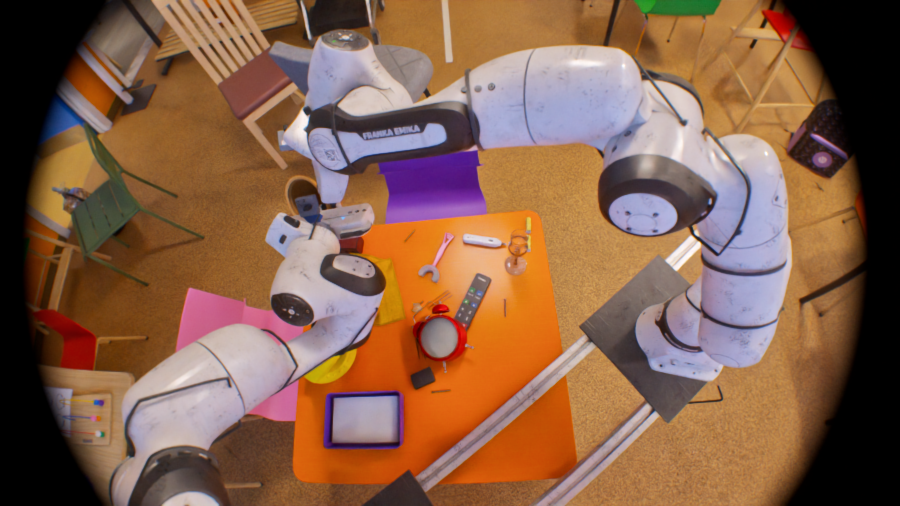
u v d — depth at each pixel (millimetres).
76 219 1728
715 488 1307
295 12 2597
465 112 397
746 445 1349
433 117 406
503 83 389
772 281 438
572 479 761
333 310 574
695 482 1331
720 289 483
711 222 410
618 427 810
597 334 869
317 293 554
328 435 873
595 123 368
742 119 1960
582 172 1948
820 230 1645
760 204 359
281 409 1221
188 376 368
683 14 1699
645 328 821
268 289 1912
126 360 1855
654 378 813
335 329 627
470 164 1321
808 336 1467
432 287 1017
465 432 864
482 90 396
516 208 1913
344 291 577
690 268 1674
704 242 439
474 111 401
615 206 378
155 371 366
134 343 1890
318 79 521
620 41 2307
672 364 783
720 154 371
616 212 382
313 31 2341
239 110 1780
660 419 1446
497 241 1025
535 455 825
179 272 2032
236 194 2197
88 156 2614
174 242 2122
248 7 2744
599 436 1456
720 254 419
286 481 1531
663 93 373
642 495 1345
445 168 1347
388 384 930
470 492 1437
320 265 592
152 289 2012
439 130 415
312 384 954
